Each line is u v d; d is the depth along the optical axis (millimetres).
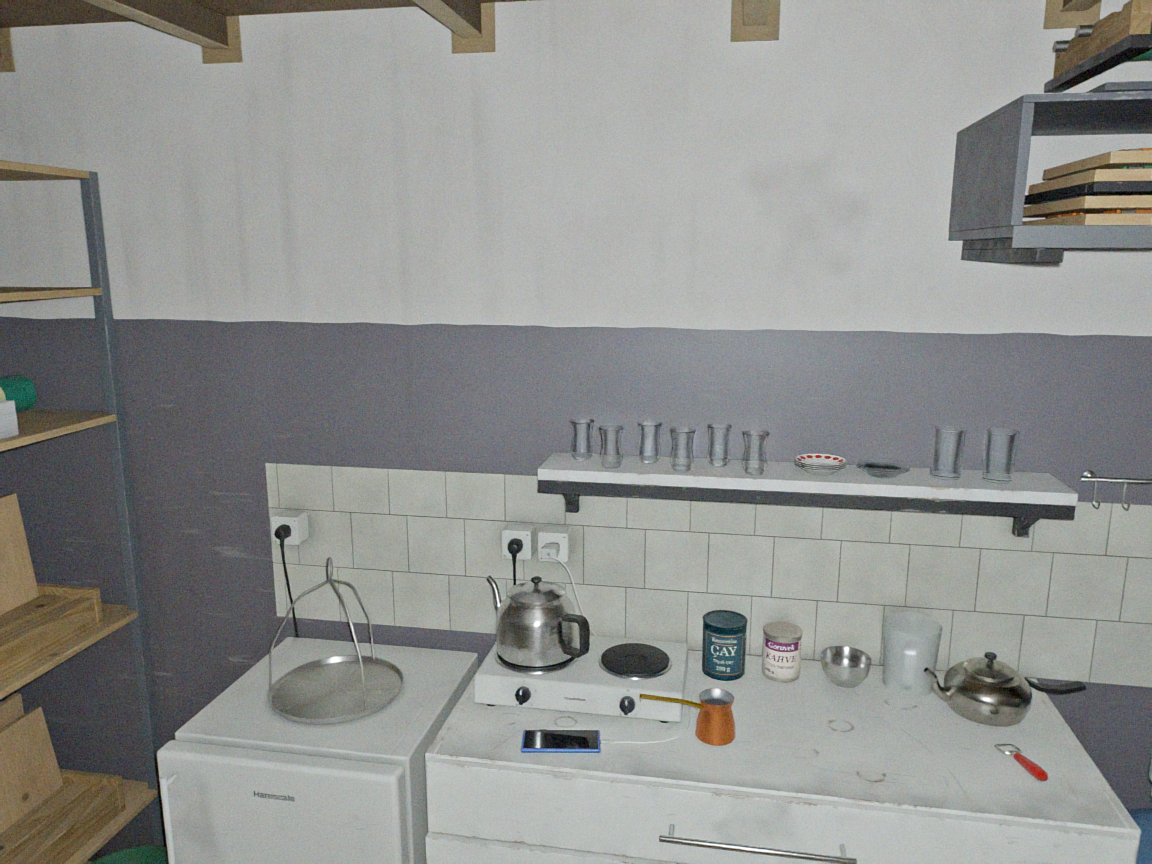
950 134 1779
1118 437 1838
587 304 1985
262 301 2129
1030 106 1354
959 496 1756
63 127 2131
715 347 1952
